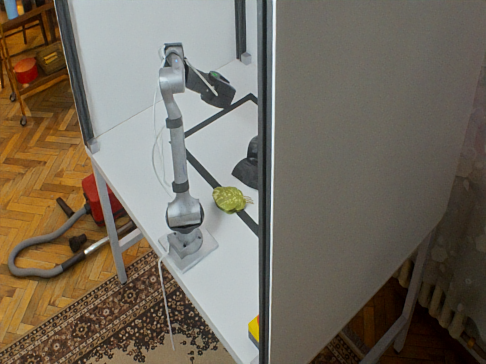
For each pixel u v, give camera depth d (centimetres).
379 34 93.5
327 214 108.4
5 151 321.6
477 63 135.7
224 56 235.5
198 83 171.3
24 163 312.4
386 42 96.4
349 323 227.7
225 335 141.7
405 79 108.3
